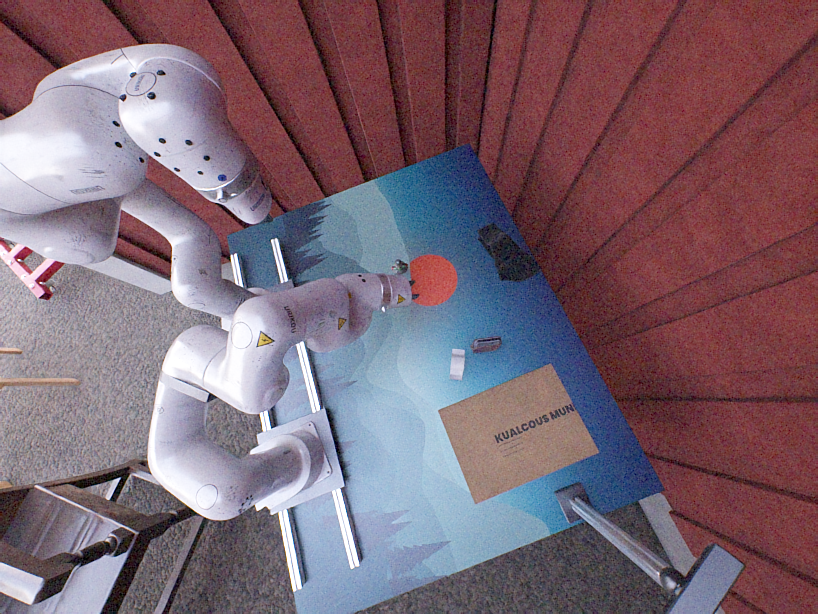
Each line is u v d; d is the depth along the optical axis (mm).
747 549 778
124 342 1724
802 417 533
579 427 673
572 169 859
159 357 1673
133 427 1570
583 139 777
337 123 1082
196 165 293
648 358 852
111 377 1668
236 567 1332
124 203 465
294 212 934
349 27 842
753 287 547
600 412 681
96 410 1620
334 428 732
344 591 633
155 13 689
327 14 812
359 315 570
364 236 882
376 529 660
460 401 715
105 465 1527
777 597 734
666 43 534
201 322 1709
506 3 862
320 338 477
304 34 820
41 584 755
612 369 1045
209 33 751
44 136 259
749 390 626
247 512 1393
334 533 666
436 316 788
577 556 1215
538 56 820
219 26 746
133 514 1100
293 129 1064
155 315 1755
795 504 604
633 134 639
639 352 879
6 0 613
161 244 1289
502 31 926
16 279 1944
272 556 1330
